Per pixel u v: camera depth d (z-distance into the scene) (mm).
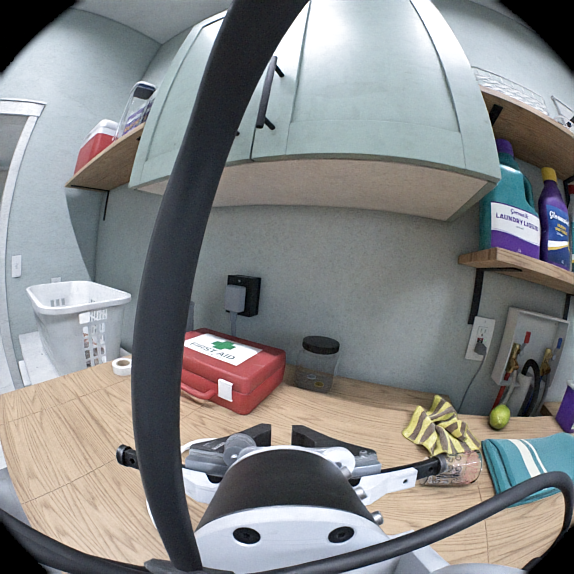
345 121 272
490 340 467
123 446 90
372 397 534
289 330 695
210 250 776
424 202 407
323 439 138
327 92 280
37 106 362
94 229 1115
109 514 134
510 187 291
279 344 712
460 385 514
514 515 102
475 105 185
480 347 456
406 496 230
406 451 333
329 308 643
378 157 272
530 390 407
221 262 763
